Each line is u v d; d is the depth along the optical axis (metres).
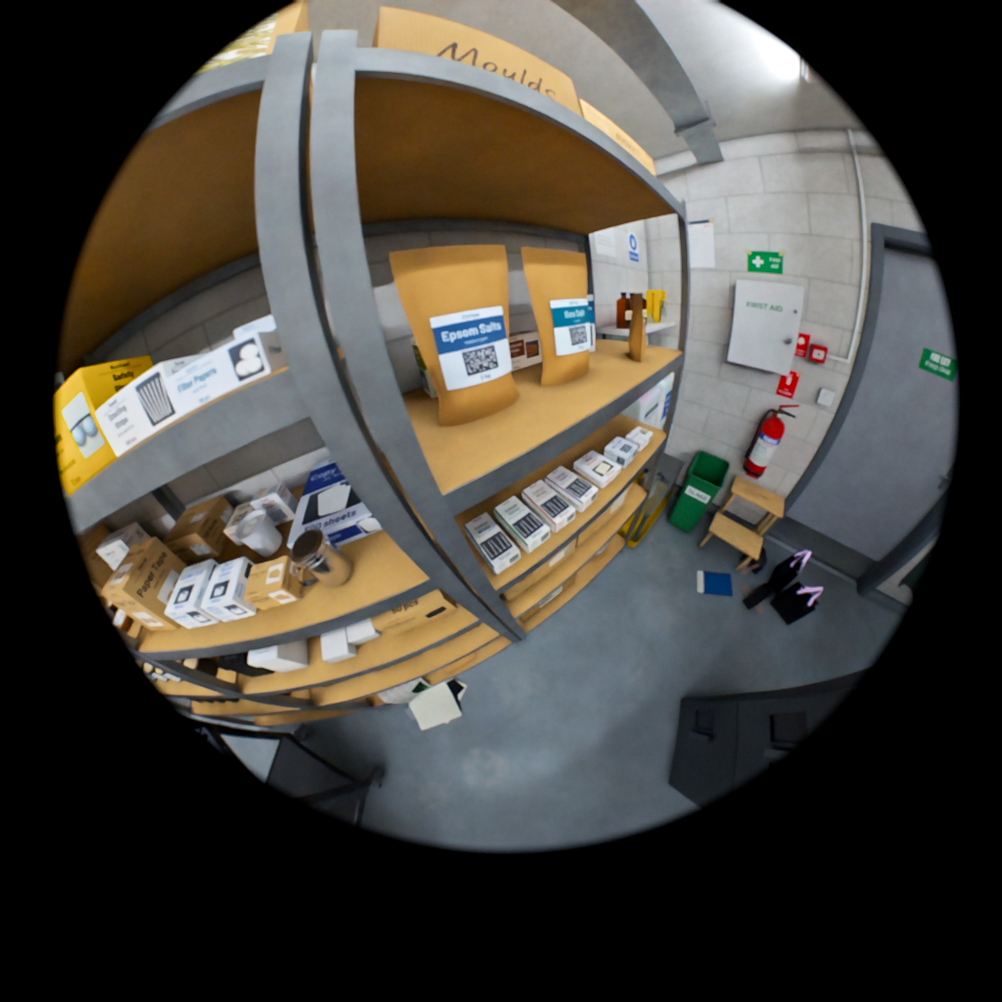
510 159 0.260
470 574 0.302
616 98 0.339
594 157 0.247
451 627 0.379
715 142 0.338
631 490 0.963
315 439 0.477
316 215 0.089
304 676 0.168
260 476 0.388
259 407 0.105
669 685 0.378
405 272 0.265
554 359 0.445
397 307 0.514
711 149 0.392
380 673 0.372
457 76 0.075
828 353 0.391
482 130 0.179
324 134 0.060
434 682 0.527
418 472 0.199
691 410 1.238
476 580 0.318
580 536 0.724
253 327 0.173
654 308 1.074
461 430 0.350
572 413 0.350
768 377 0.728
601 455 0.696
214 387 0.093
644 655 0.572
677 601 0.771
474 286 0.310
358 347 0.140
